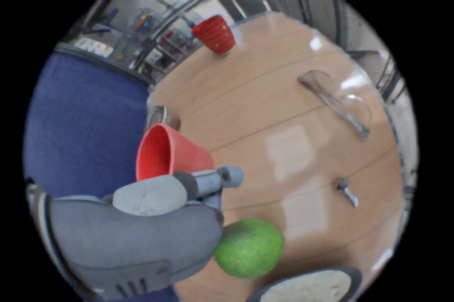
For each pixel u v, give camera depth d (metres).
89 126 0.207
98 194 0.208
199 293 0.169
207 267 0.176
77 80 0.145
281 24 0.163
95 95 0.226
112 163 0.273
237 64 0.215
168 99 0.336
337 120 0.110
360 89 0.079
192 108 0.261
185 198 0.052
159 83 0.431
